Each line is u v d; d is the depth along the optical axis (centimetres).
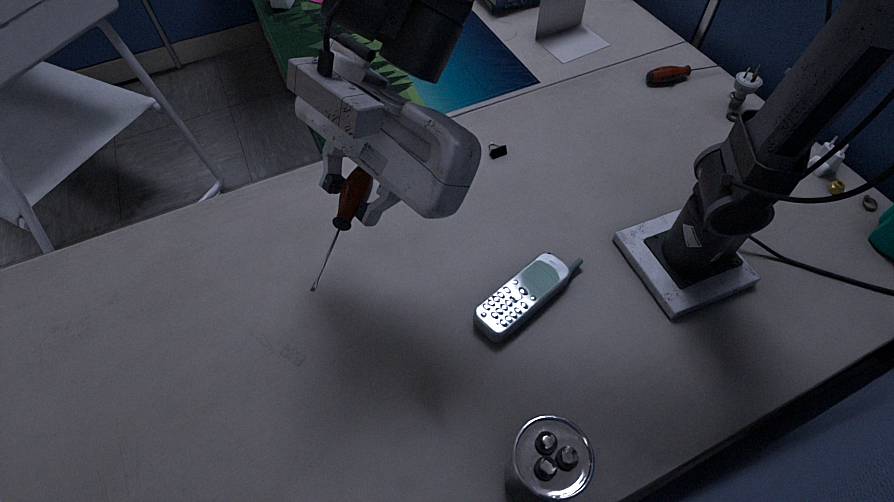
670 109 78.6
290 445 50.2
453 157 37.4
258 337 57.2
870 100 67.2
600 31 91.6
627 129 76.1
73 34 107.6
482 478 48.0
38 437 51.0
